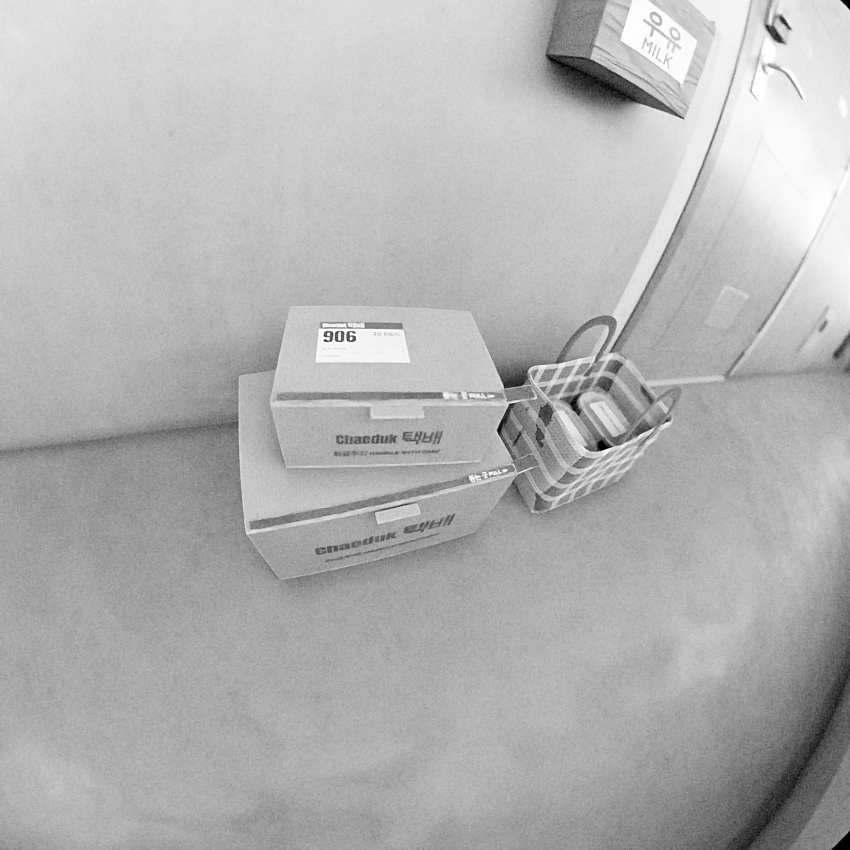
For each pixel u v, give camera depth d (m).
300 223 0.418
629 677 0.430
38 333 0.364
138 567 0.449
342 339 0.389
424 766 0.335
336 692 0.398
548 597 0.529
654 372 0.953
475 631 0.484
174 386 0.559
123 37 0.134
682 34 0.160
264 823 0.235
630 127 0.362
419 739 0.364
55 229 0.272
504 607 0.513
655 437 0.597
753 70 0.211
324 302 0.529
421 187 0.419
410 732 0.370
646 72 0.222
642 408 0.653
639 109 0.335
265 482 0.385
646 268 0.614
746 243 0.587
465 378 0.374
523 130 0.368
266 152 0.328
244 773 0.285
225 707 0.347
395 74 0.285
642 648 0.465
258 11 0.179
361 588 0.510
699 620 0.495
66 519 0.456
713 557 0.596
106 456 0.564
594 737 0.362
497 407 0.364
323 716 0.370
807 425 1.129
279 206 0.390
